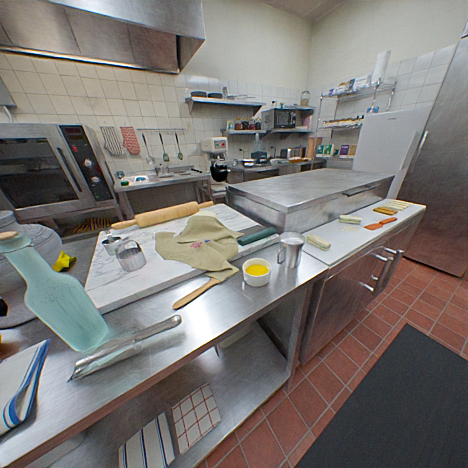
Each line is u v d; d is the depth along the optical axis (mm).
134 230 735
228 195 981
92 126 1878
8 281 343
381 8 2072
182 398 807
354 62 2437
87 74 1720
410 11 1899
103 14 1099
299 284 457
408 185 1729
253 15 2268
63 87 1672
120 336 334
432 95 1943
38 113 1653
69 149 1392
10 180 1441
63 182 1836
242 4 2162
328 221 809
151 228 745
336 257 569
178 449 672
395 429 824
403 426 833
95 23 1507
